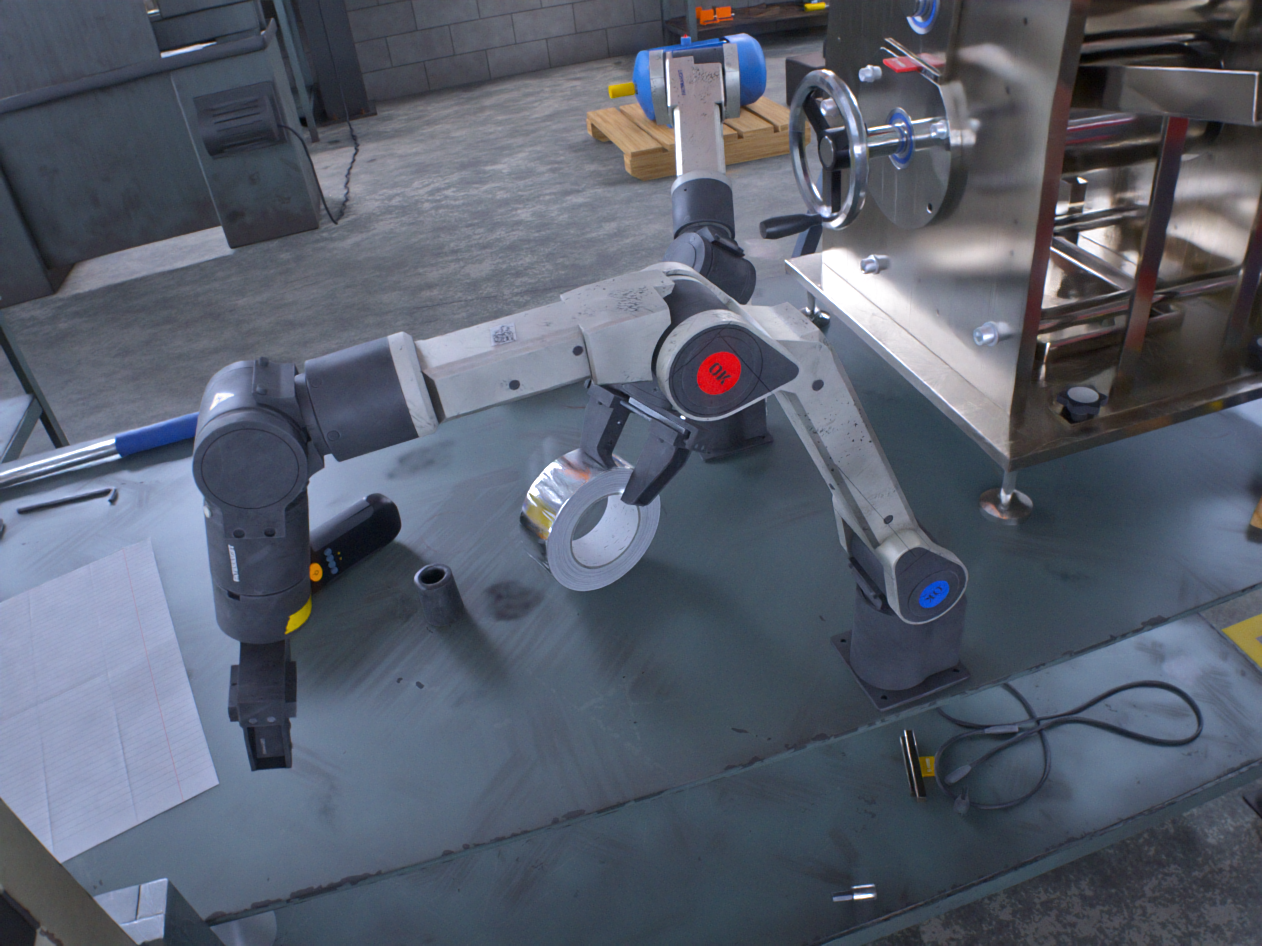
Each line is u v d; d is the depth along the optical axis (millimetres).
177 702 821
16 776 763
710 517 958
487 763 734
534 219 3528
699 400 499
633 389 826
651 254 3113
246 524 463
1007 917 1173
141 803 730
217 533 479
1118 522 880
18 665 882
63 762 773
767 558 897
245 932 1078
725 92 900
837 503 697
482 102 5313
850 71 1017
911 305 1031
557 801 698
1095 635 768
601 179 3842
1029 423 883
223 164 3502
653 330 488
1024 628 785
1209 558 824
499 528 982
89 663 875
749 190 3536
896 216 985
